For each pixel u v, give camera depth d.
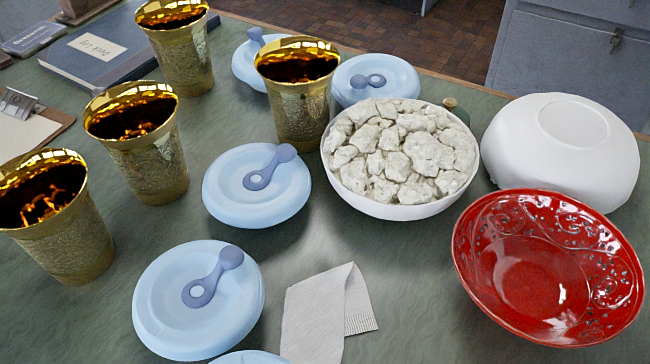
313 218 0.612
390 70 0.749
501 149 0.596
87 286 0.554
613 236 0.505
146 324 0.463
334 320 0.512
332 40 2.489
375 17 2.636
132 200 0.643
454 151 0.583
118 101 0.599
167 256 0.518
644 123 1.630
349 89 0.704
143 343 0.505
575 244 0.532
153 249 0.587
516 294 0.524
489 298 0.505
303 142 0.676
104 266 0.562
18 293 0.550
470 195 0.630
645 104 1.741
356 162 0.574
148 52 0.849
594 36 1.679
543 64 1.846
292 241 0.589
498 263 0.547
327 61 0.652
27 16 2.032
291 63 0.675
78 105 0.789
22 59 0.892
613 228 0.504
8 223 0.502
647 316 0.506
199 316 0.478
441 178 0.552
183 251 0.523
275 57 0.658
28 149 0.712
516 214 0.554
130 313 0.529
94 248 0.533
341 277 0.535
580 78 1.806
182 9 0.765
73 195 0.557
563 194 0.535
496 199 0.546
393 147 0.573
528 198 0.549
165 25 0.771
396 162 0.557
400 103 0.654
